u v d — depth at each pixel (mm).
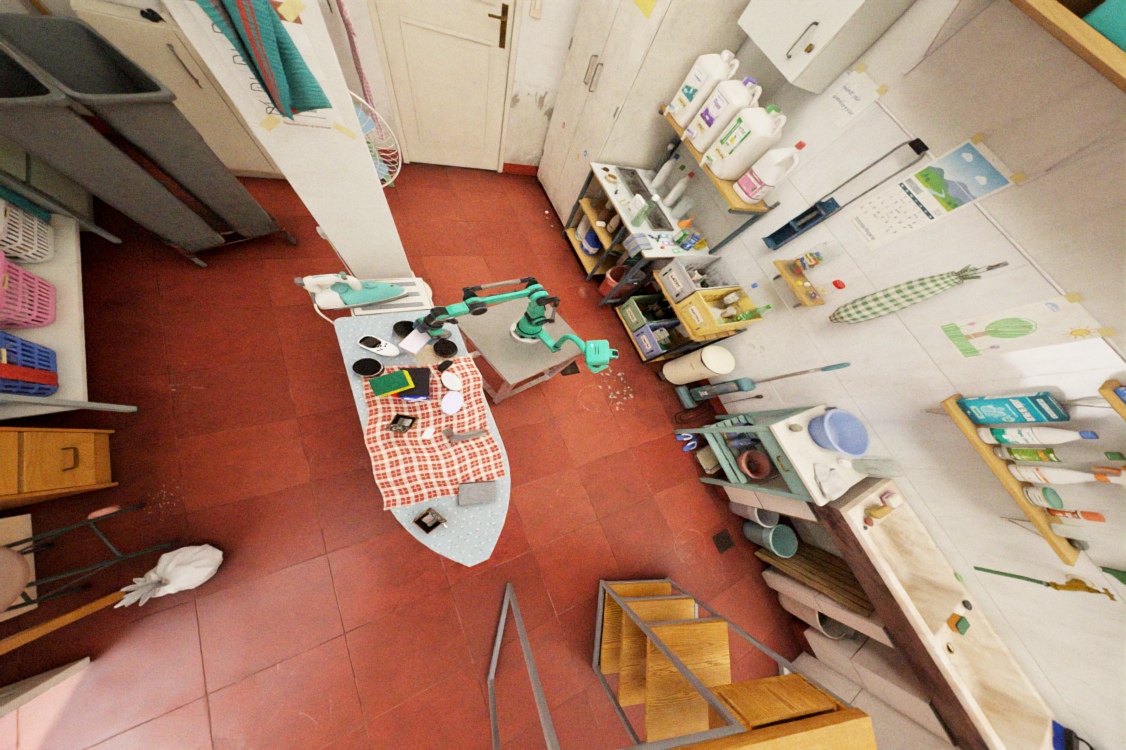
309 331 1655
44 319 1182
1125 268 857
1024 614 1247
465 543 827
